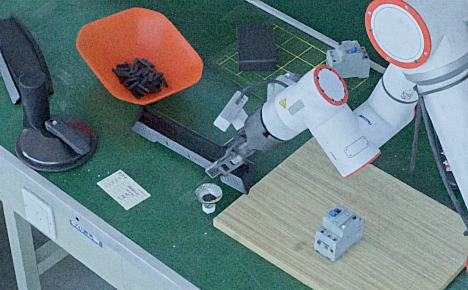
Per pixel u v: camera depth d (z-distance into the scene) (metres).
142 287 2.183
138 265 2.108
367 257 2.071
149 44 2.492
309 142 2.287
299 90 2.060
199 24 2.589
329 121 2.050
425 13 1.678
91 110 2.380
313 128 2.069
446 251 2.081
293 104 2.069
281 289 2.041
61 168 2.247
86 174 2.246
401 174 2.250
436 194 2.210
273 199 2.175
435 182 2.234
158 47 2.485
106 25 2.465
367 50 2.526
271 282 2.052
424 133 2.334
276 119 2.099
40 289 2.902
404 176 2.246
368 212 2.151
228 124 2.136
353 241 2.084
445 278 2.035
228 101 2.402
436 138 2.296
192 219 2.162
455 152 1.783
